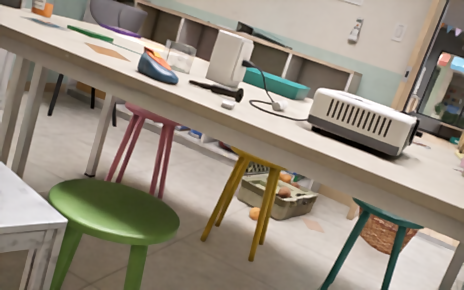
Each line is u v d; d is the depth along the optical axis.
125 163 2.550
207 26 4.004
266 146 1.012
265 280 2.072
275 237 2.584
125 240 1.023
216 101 1.117
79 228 1.015
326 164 0.927
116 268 1.781
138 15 3.473
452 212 0.849
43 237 0.918
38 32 1.282
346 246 1.999
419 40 3.064
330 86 3.659
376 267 2.640
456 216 0.847
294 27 3.743
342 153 0.984
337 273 2.234
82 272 1.685
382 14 3.493
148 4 3.817
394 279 2.557
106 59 1.202
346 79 3.610
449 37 14.524
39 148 2.724
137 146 3.391
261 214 2.175
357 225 1.985
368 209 1.922
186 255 2.058
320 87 3.688
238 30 3.609
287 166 0.998
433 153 1.584
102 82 1.156
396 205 0.922
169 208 1.231
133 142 2.510
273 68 3.817
